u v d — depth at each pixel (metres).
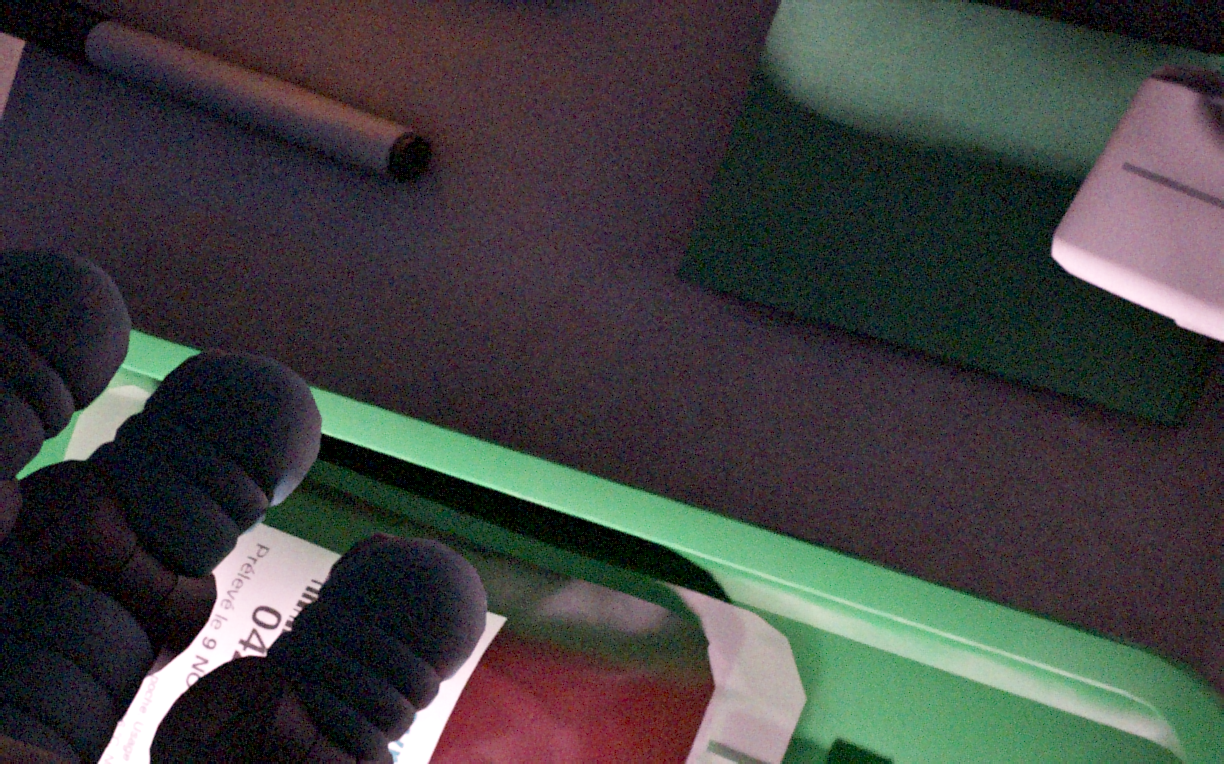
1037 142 0.489
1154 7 0.500
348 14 0.605
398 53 0.596
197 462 0.211
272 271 0.611
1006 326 0.492
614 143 0.563
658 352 0.553
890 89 0.506
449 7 0.590
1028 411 0.508
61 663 0.202
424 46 0.592
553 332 0.568
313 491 0.569
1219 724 0.418
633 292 0.558
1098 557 0.498
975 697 0.504
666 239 0.554
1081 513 0.500
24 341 0.196
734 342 0.544
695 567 0.538
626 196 0.560
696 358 0.548
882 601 0.451
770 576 0.463
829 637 0.522
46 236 0.650
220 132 0.623
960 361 0.500
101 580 0.207
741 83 0.548
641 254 0.557
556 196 0.570
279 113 0.597
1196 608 0.487
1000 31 0.499
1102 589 0.497
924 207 0.500
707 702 0.530
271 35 0.617
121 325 0.201
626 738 0.526
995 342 0.494
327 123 0.589
